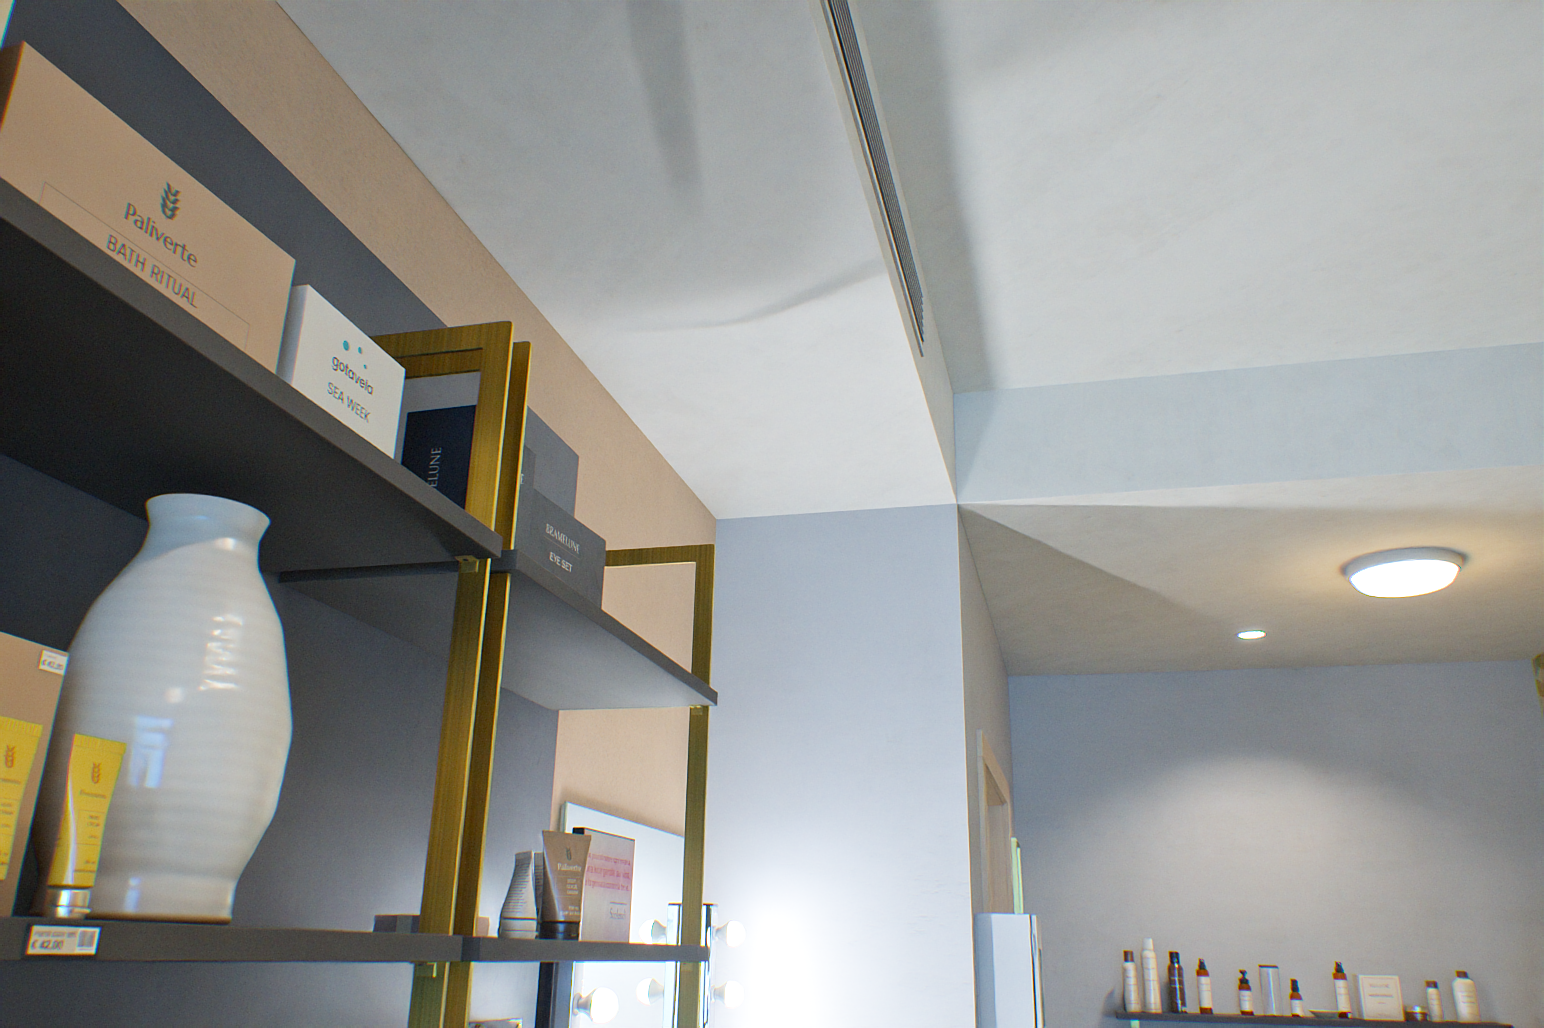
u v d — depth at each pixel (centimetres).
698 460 269.1
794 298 201.8
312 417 91.9
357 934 93.2
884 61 189.8
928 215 228.9
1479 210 223.7
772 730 283.6
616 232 184.4
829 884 268.6
